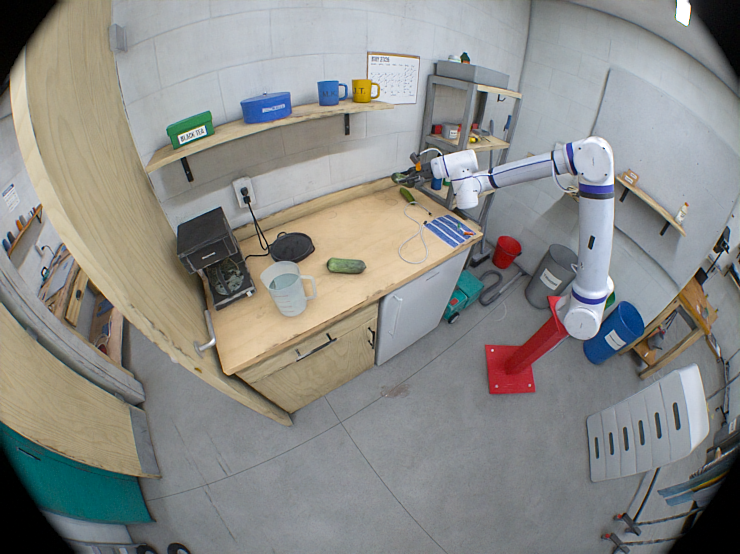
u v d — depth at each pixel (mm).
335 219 1140
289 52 641
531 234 1967
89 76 158
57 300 659
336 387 1345
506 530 728
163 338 399
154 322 377
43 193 111
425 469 1080
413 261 956
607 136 1000
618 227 1185
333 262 873
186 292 657
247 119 624
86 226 213
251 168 869
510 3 816
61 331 578
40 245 727
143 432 934
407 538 780
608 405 1162
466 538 740
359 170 1194
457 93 1184
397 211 1197
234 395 694
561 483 862
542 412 1248
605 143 465
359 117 993
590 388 1299
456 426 1255
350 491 990
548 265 1617
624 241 1202
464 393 1403
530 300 1886
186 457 969
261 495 913
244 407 1286
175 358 449
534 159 780
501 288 2021
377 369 1530
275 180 968
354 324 956
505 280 2088
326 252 981
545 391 1351
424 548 724
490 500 897
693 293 800
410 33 797
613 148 1000
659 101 524
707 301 1250
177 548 424
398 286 903
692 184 538
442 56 960
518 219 2030
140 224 446
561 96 1173
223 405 1272
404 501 948
